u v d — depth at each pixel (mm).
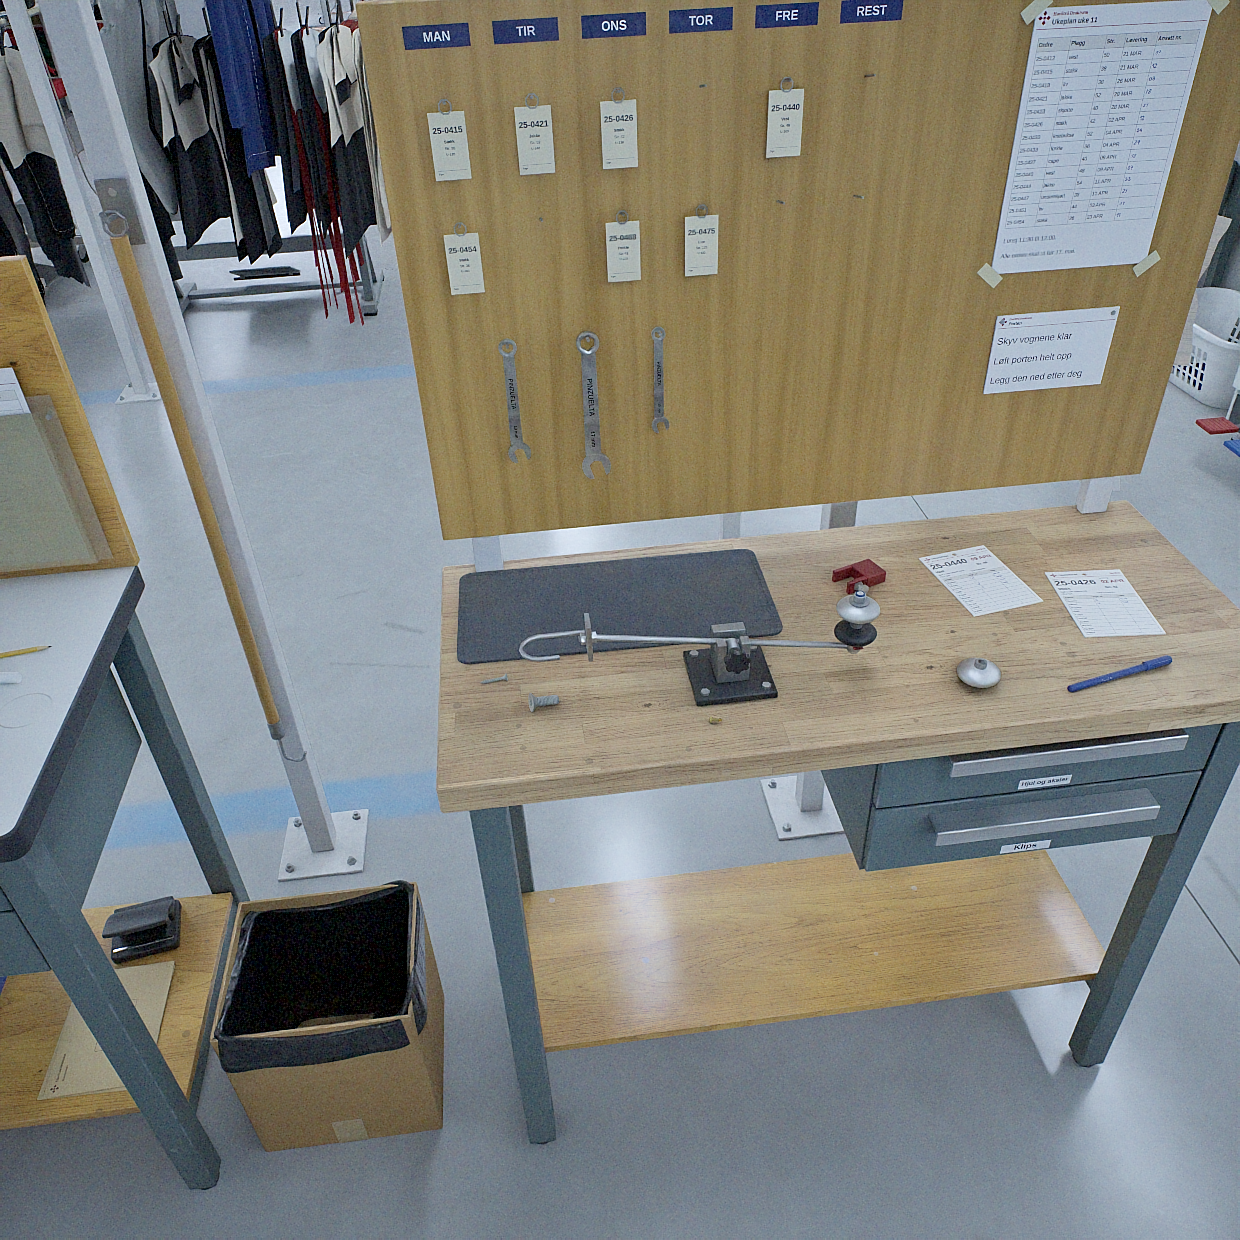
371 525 3371
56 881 1257
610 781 1174
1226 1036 1830
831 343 1349
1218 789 1374
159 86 3795
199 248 4750
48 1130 1776
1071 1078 1780
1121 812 1328
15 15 3458
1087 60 1176
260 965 1741
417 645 2844
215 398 4239
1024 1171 1659
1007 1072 1794
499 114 1140
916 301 1328
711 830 2266
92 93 1350
